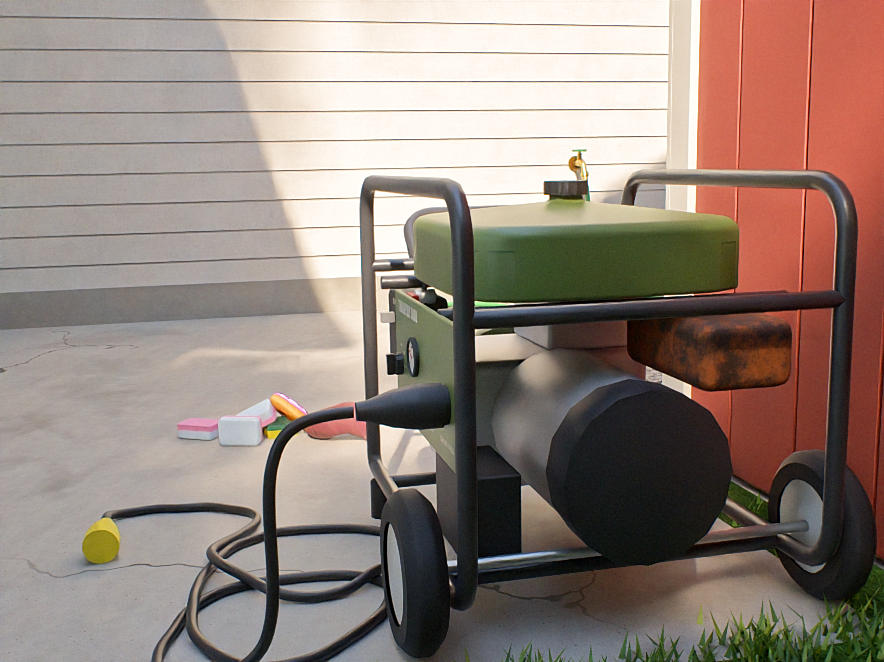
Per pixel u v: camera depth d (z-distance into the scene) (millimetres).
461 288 1058
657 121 4246
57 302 3772
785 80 1591
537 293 1211
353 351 3170
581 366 1348
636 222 1238
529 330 1598
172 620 1308
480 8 3989
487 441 1469
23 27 3601
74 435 2229
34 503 1778
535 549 1524
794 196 1585
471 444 1088
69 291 3776
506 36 4032
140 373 2892
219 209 3867
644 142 4246
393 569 1214
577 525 1175
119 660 1204
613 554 1192
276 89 3848
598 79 4153
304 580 1413
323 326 3674
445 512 1325
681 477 1198
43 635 1272
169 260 3851
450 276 1276
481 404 1458
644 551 1202
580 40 4109
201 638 1218
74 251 3763
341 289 4026
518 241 1198
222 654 1183
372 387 1692
